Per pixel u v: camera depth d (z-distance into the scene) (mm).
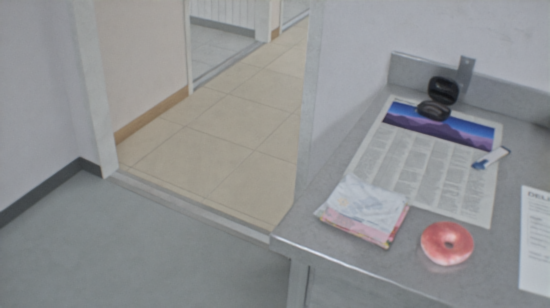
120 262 1841
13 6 1686
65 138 2154
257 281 1806
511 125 1160
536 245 808
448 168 993
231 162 2425
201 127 2681
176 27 2657
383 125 1123
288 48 3668
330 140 1529
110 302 1679
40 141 2020
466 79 1200
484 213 878
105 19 2152
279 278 1824
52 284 1721
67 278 1752
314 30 1358
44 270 1773
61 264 1806
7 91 1784
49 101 2001
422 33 1219
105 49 2215
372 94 1378
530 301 705
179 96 2884
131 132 2574
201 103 2904
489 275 751
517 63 1138
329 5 1303
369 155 1018
